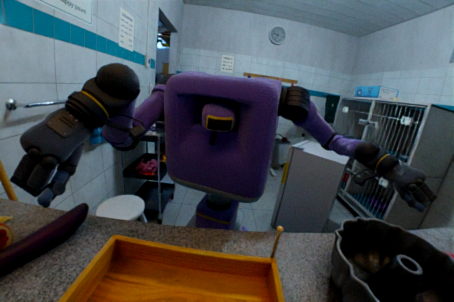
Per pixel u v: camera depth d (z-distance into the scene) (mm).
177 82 552
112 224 379
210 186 635
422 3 1476
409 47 1877
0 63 459
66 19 683
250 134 530
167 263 298
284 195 1535
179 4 2365
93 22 860
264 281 290
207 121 512
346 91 3094
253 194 599
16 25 483
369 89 2019
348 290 228
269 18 2698
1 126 491
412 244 314
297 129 3275
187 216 1692
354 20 2270
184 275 284
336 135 711
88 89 242
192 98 583
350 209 2117
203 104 636
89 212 1024
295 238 413
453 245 400
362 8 1920
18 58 514
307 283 301
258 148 535
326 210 1299
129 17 1200
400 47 2009
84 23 798
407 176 353
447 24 1421
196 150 613
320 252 376
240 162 572
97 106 236
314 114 599
